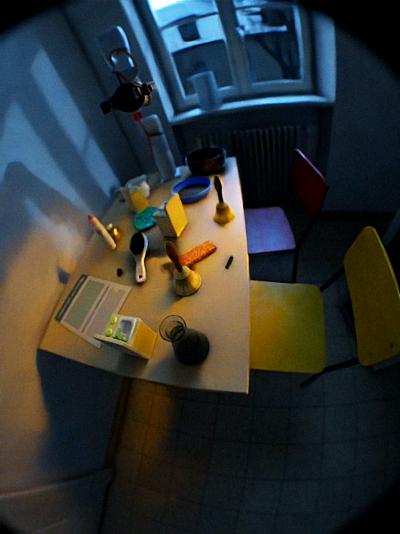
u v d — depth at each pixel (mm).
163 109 964
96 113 846
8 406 435
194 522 553
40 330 619
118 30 323
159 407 1007
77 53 589
